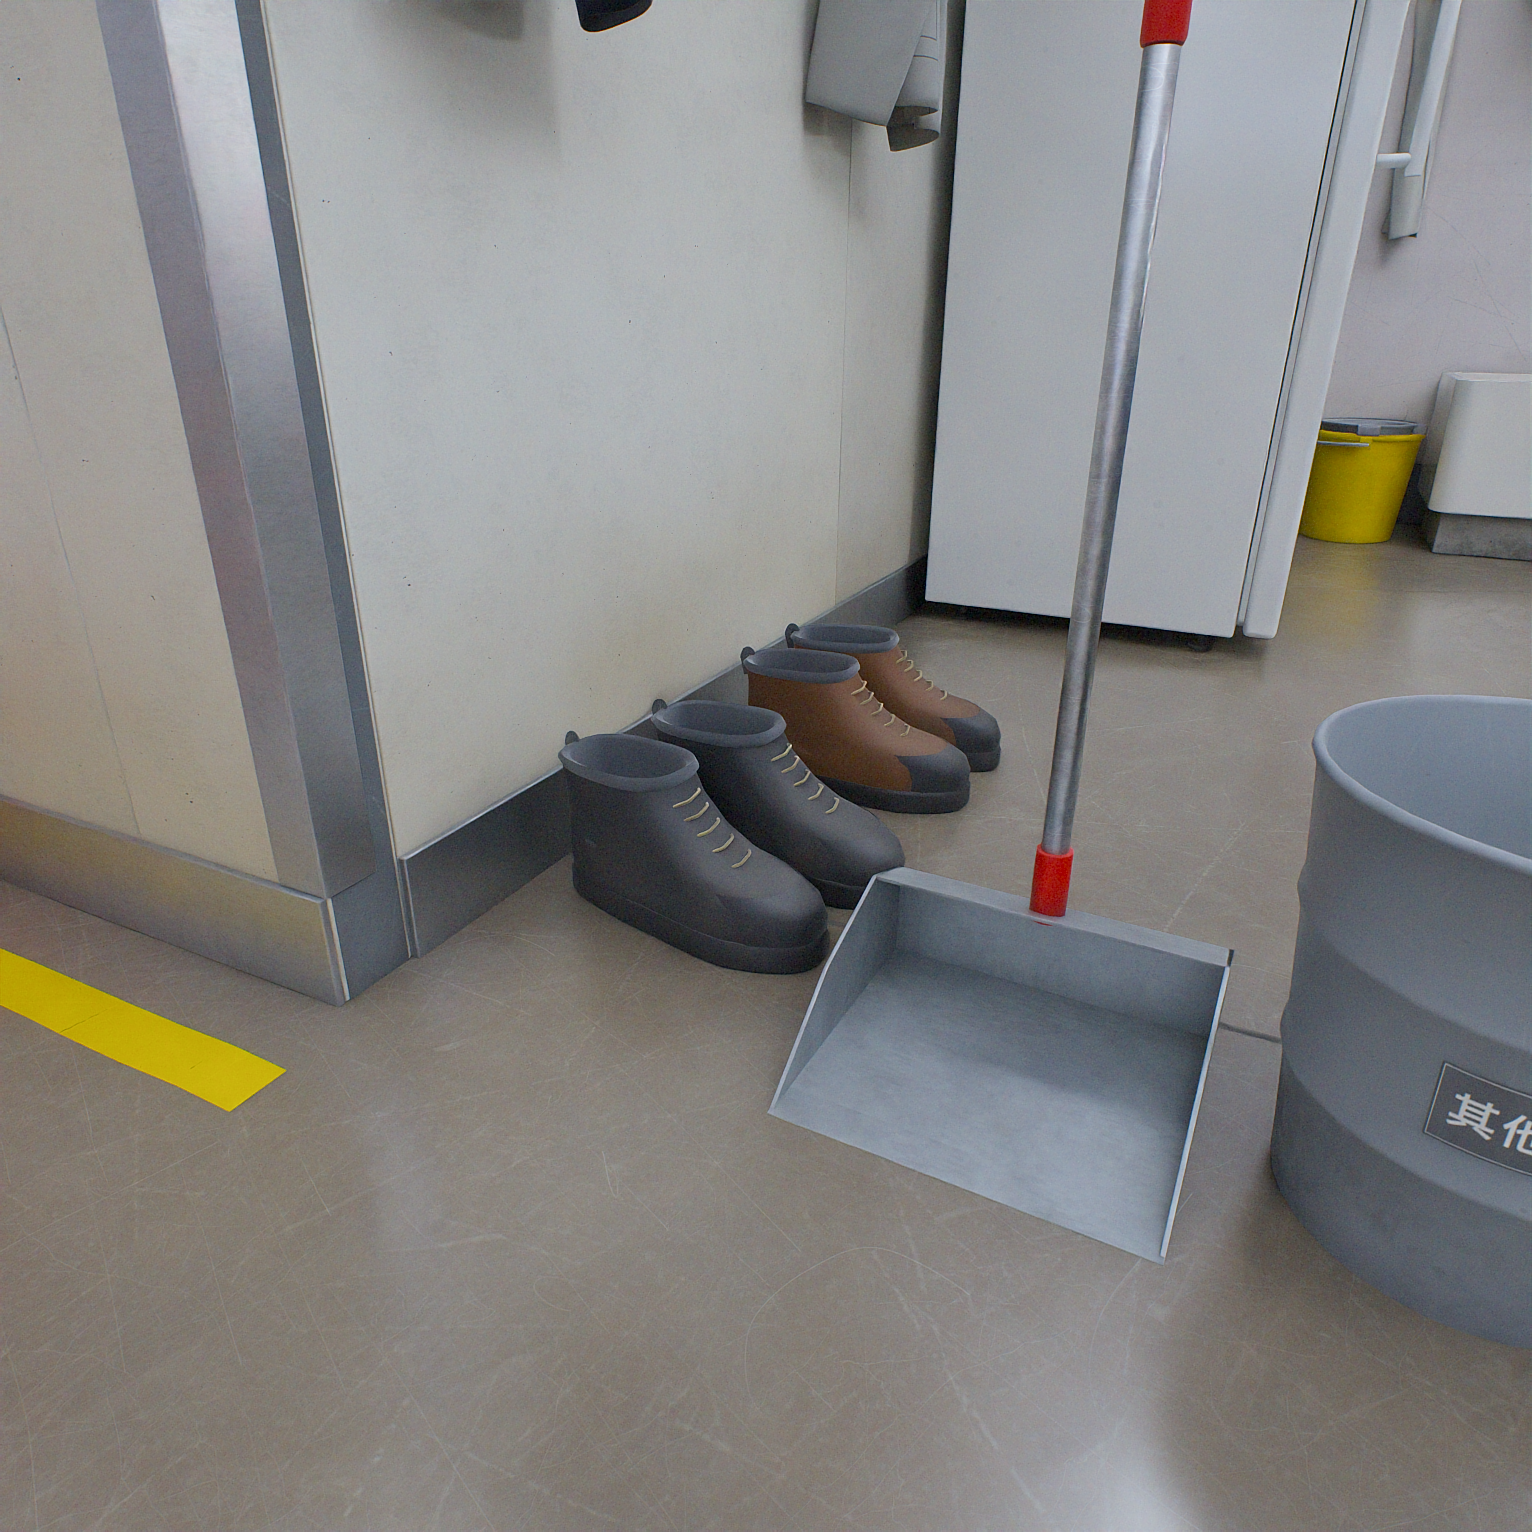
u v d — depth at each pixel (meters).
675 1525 0.486
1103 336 1.649
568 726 1.062
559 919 0.974
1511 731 0.670
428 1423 0.530
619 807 0.916
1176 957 0.741
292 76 0.661
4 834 0.995
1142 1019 0.834
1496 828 0.688
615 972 0.896
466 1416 0.534
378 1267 0.617
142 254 0.655
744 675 1.389
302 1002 0.854
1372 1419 0.535
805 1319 0.587
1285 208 1.487
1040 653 1.761
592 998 0.861
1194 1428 0.530
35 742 0.924
